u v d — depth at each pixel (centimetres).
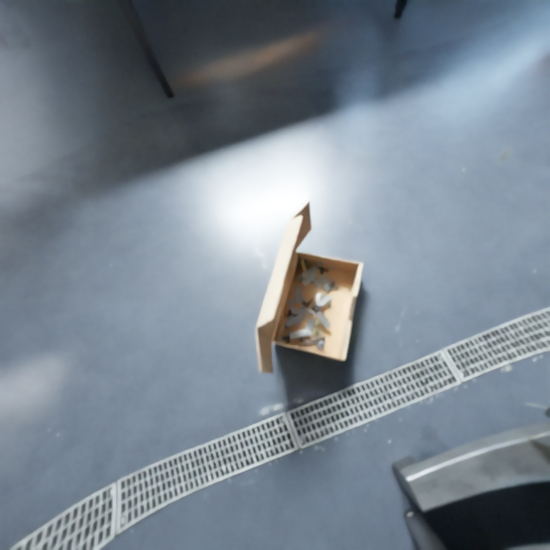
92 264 108.7
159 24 157.5
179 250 107.8
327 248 103.1
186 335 96.1
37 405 92.1
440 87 126.0
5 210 121.0
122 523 80.1
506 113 117.7
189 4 160.9
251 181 116.4
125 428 87.4
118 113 136.9
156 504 81.9
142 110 136.3
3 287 108.2
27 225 117.6
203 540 76.7
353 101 127.2
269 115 128.3
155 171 122.2
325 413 95.9
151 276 104.9
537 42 127.3
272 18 152.4
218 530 77.0
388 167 113.3
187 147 125.5
